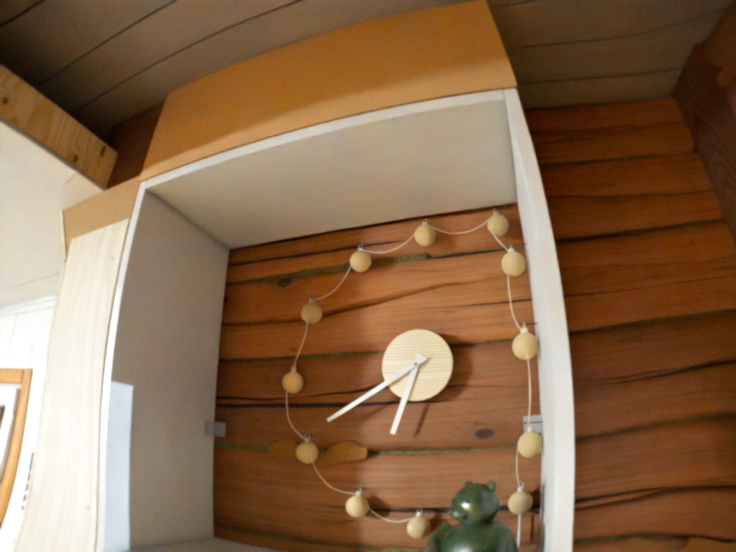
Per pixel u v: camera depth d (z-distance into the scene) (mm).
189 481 762
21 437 1319
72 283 752
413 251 875
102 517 551
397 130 625
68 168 726
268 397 872
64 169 727
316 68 691
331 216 870
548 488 466
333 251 930
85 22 634
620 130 785
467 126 608
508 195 779
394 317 835
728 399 560
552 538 366
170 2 628
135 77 787
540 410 684
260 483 813
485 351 754
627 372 645
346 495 749
